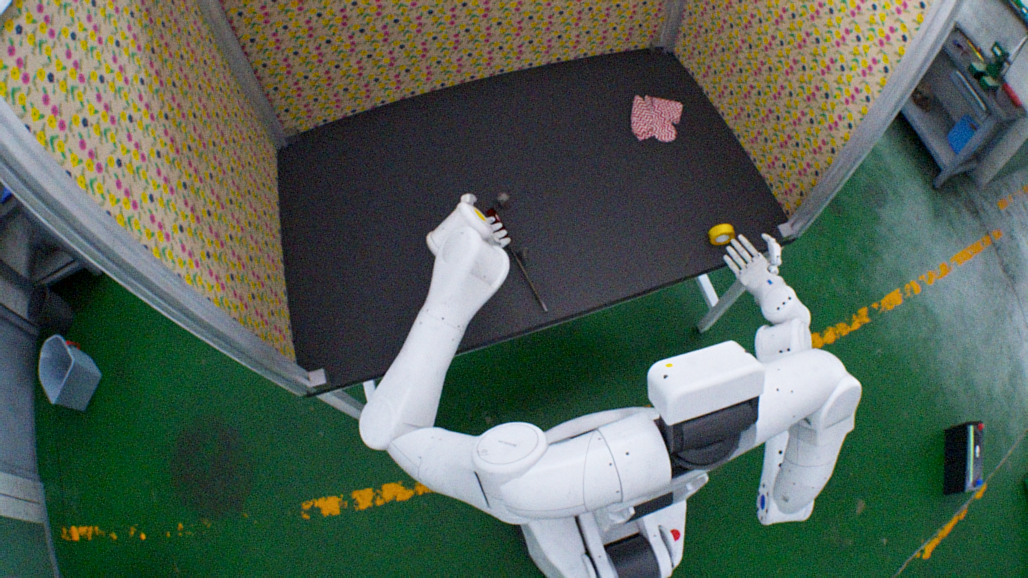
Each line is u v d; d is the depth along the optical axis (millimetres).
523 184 1278
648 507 898
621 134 1348
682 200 1252
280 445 1767
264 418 1812
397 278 1173
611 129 1356
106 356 1914
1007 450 1538
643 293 1163
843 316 1941
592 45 1453
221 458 1733
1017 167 2247
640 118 1348
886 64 697
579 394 1848
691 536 1598
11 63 249
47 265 1940
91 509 1566
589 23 1363
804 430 611
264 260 1061
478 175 1293
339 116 1395
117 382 1858
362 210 1257
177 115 715
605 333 1946
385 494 1696
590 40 1430
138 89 571
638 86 1434
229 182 937
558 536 1295
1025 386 1675
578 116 1378
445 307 763
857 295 1982
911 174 2308
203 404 1829
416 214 1247
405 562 1586
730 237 1163
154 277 513
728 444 545
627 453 530
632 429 551
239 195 984
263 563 1555
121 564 1467
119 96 511
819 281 2018
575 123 1366
